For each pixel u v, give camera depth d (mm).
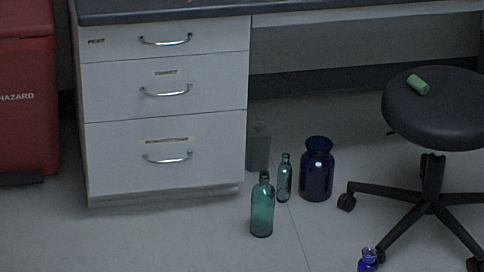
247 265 3312
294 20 3119
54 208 3481
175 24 3042
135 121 3215
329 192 3535
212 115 3255
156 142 3275
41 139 3488
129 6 2979
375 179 3643
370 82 4027
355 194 3581
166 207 3502
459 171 3689
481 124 3068
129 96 3158
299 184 3536
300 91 3990
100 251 3338
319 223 3467
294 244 3389
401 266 3330
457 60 4042
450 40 3985
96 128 3204
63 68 3746
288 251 3364
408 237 3430
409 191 3412
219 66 3154
